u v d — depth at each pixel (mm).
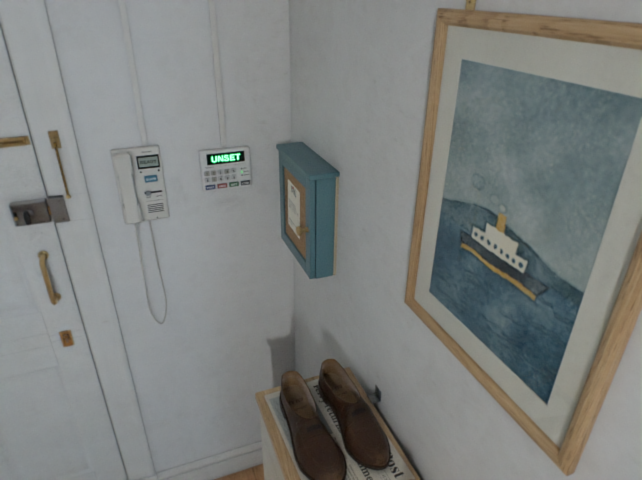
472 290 761
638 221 479
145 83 1300
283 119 1492
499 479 784
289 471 1023
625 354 527
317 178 1184
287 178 1388
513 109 615
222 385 1887
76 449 1773
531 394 669
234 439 2048
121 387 1693
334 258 1323
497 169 662
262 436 1266
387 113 931
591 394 557
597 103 502
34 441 1686
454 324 821
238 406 1970
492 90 645
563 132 549
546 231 597
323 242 1285
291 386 1199
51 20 1158
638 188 474
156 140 1378
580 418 578
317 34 1190
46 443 1708
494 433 777
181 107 1363
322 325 1548
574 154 540
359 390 1232
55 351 1556
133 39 1242
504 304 694
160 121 1359
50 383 1608
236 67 1370
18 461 1699
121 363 1643
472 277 755
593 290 544
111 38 1223
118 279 1525
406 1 808
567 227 566
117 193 1404
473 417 826
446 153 762
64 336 1538
